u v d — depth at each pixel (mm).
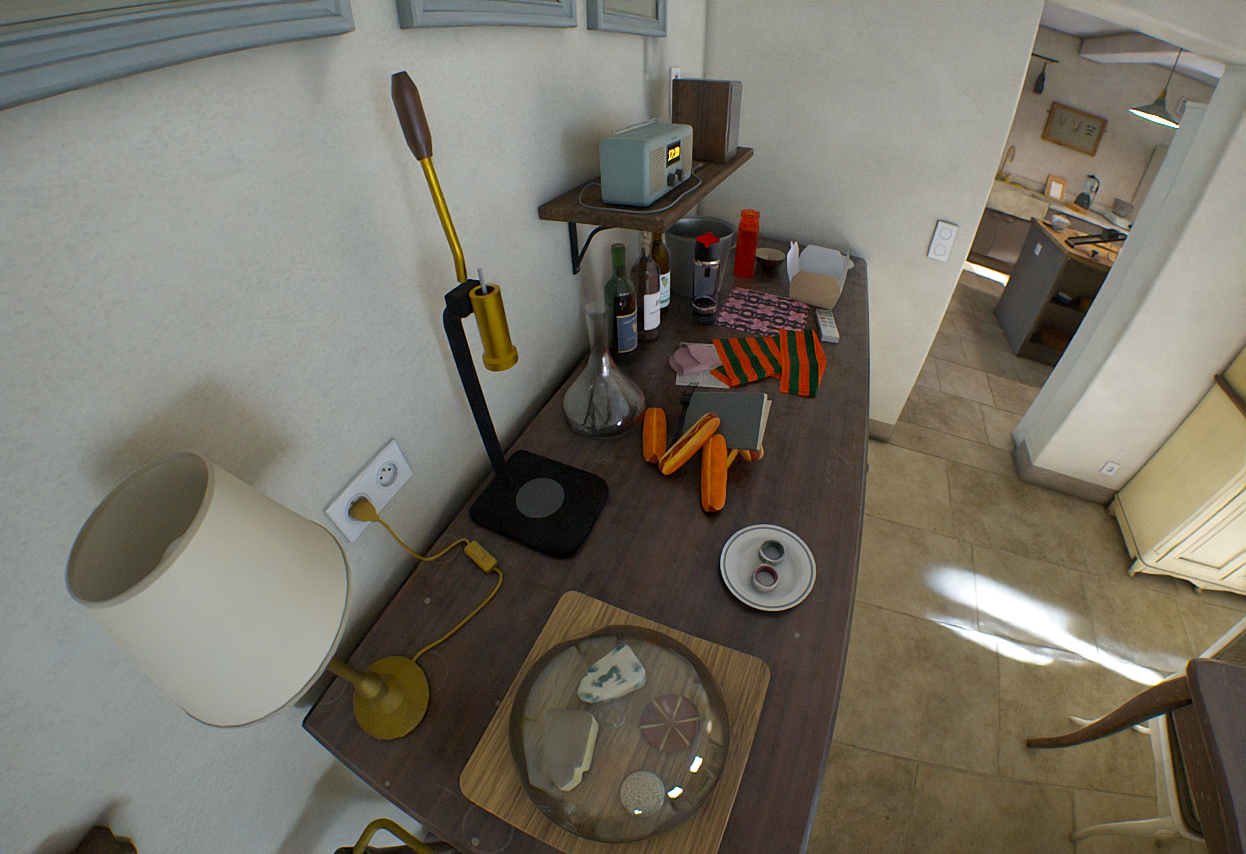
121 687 266
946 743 1158
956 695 1275
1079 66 2784
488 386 838
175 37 199
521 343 907
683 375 1063
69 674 218
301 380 458
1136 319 1275
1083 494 1861
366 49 385
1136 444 1561
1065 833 854
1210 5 586
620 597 667
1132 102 2708
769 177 1617
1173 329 1208
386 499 632
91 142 186
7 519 177
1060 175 3529
